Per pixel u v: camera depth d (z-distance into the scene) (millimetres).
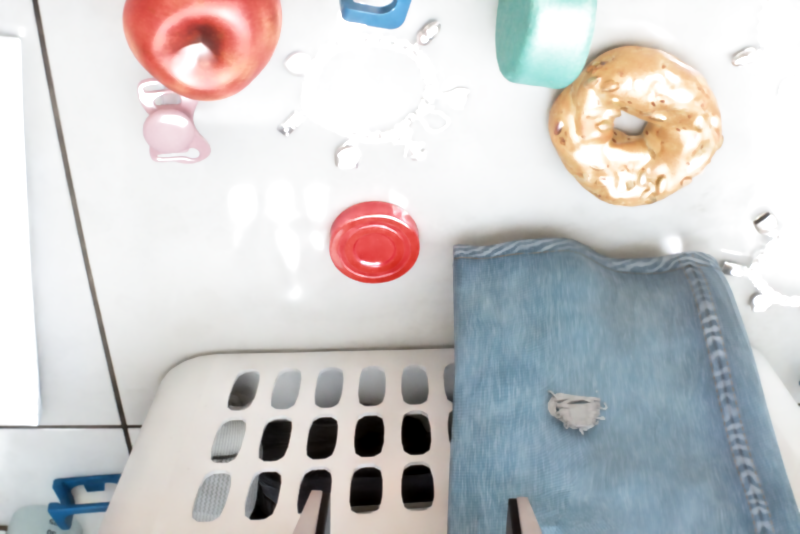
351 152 605
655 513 523
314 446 711
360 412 649
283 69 578
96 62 570
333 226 638
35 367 695
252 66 503
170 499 588
